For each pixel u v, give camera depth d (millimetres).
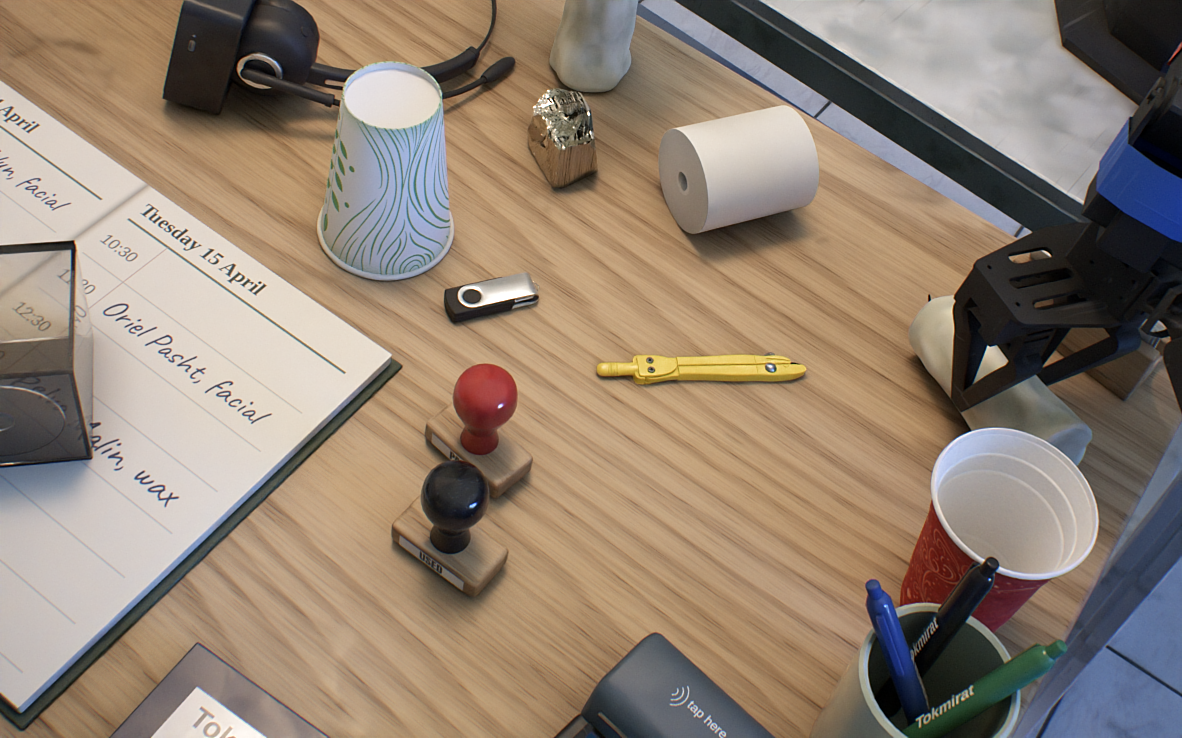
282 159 886
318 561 708
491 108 945
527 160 918
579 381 808
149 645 664
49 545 678
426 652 685
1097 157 1082
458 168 904
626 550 740
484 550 708
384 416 772
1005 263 727
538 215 888
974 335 767
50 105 886
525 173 910
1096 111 1119
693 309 856
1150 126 686
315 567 706
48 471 705
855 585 746
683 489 770
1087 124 1106
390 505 736
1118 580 1217
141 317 777
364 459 752
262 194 865
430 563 707
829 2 1159
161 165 867
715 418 805
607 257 874
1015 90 1120
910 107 1104
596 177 918
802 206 905
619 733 637
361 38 972
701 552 746
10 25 928
